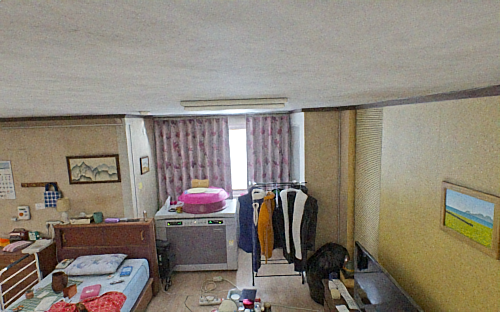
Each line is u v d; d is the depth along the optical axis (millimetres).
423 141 1886
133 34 384
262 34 403
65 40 401
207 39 419
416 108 1949
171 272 3756
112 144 3440
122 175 3494
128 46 443
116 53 484
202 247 3921
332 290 2704
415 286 2034
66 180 3495
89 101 1436
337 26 379
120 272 3045
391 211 2334
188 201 3853
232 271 3982
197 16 326
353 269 2781
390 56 583
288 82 945
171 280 3698
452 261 1656
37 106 1665
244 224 3574
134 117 3670
